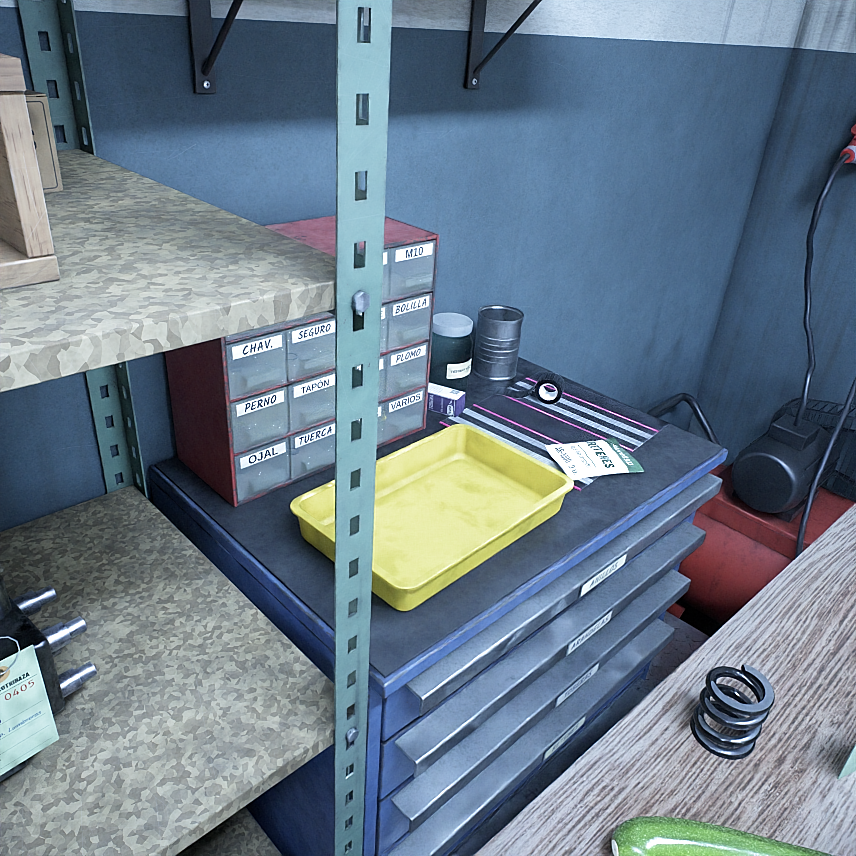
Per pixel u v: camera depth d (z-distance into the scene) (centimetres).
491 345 118.1
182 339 38.1
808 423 165.8
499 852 57.7
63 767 58.7
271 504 87.6
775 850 55.6
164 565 80.0
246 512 85.9
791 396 194.8
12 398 78.8
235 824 97.5
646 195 151.4
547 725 101.8
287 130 88.8
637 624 105.2
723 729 69.3
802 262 182.7
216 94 81.0
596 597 95.7
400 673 67.1
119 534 84.0
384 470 89.6
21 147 36.9
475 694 80.8
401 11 93.2
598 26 120.3
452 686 71.5
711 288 191.8
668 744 67.4
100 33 70.8
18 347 33.0
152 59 75.0
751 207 187.6
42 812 55.4
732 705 63.9
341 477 50.5
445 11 97.9
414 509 88.1
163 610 74.2
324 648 72.2
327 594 74.9
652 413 185.5
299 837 94.5
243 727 63.0
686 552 107.0
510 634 76.3
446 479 94.2
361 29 40.4
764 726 69.9
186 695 65.5
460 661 72.6
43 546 81.4
